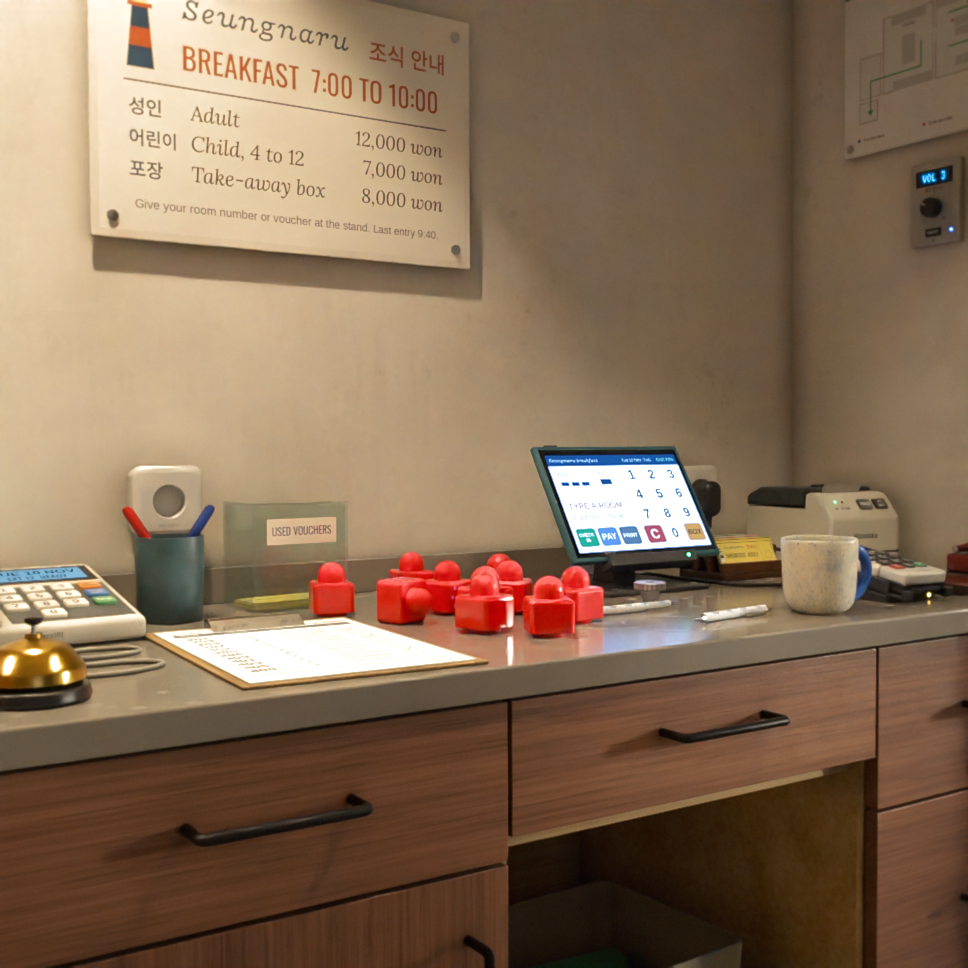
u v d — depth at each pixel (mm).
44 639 922
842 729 1317
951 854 1429
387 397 1622
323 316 1567
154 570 1307
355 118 1567
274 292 1529
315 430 1565
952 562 1687
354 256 1572
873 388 1907
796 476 2045
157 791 899
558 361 1777
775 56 2008
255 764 942
